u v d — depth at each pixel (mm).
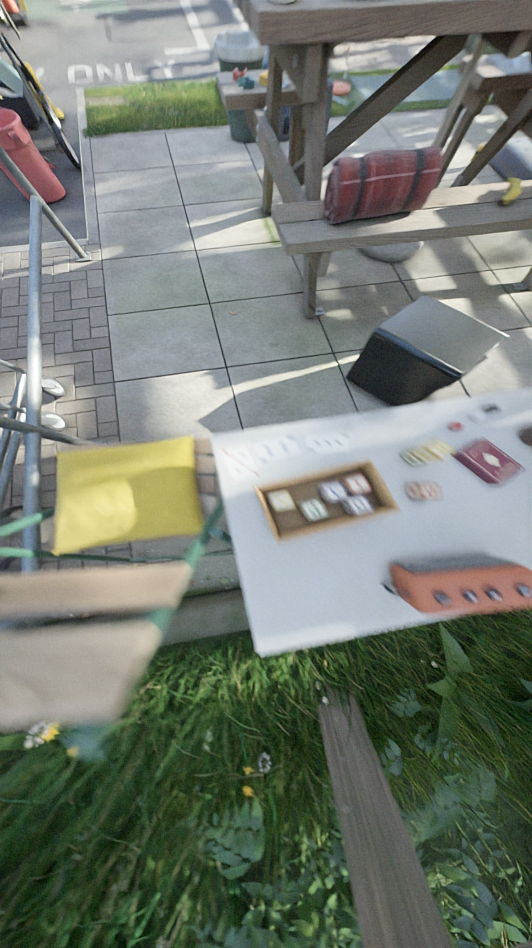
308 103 691
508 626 722
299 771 553
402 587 287
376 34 561
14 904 464
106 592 226
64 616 820
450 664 671
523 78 1066
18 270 1287
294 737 637
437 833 428
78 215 1419
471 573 270
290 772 594
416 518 349
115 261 1313
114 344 1151
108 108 1745
